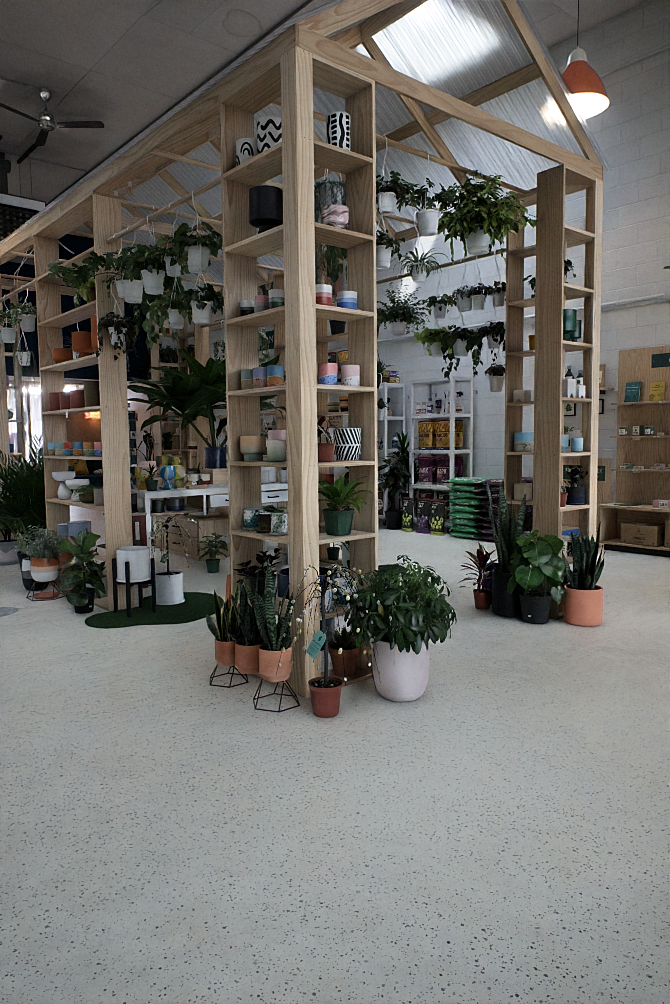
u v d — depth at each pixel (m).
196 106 3.526
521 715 2.921
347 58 3.088
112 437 4.734
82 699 3.161
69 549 4.744
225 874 1.875
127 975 1.524
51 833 2.081
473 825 2.097
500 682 3.317
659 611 4.618
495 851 1.964
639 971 1.518
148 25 7.079
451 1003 1.438
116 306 4.701
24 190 11.669
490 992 1.466
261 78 3.131
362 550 3.438
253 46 7.417
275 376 3.278
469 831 2.066
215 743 2.686
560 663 3.584
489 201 4.244
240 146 3.307
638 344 7.048
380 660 3.055
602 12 6.950
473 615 4.571
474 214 4.310
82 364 5.159
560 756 2.543
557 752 2.575
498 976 1.509
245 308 3.410
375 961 1.556
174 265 3.973
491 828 2.080
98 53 7.579
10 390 17.510
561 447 4.458
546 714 2.929
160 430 8.396
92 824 2.127
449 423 8.462
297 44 2.913
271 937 1.635
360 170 3.283
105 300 4.651
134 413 11.468
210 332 13.258
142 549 4.798
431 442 8.676
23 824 2.132
